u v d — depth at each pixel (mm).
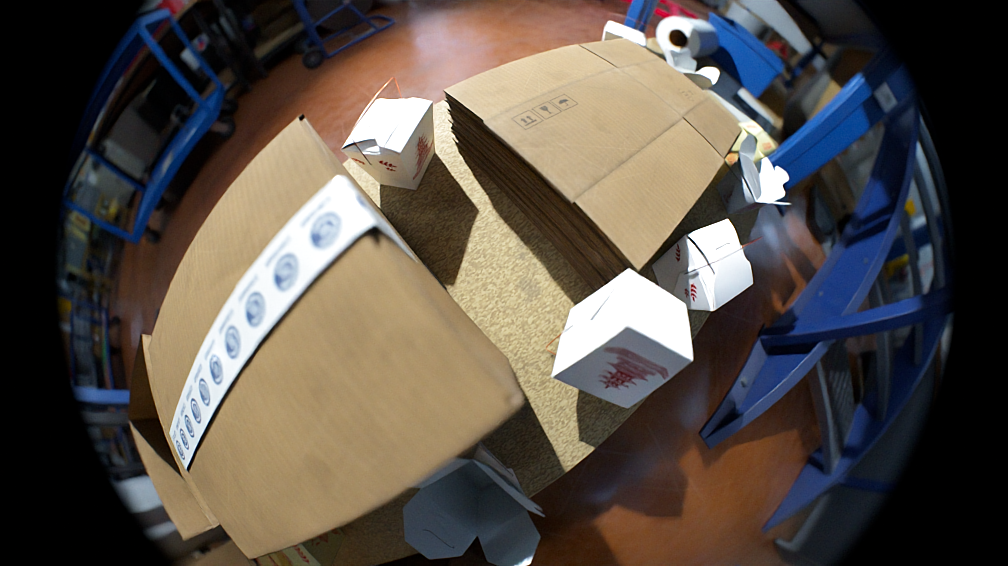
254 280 116
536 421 299
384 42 802
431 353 114
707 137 293
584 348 224
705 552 284
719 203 403
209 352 99
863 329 141
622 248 235
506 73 303
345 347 112
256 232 127
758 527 270
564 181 252
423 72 710
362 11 706
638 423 445
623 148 269
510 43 778
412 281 127
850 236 295
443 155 402
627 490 397
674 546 319
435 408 107
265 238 126
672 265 302
